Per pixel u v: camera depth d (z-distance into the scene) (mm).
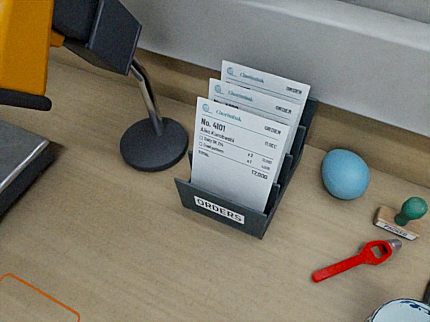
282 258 365
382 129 363
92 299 347
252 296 345
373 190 407
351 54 281
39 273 363
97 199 409
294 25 282
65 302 346
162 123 428
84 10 236
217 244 375
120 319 336
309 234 379
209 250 372
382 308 256
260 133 291
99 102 497
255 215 326
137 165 418
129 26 276
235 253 370
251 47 322
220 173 343
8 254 375
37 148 393
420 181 403
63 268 365
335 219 388
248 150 308
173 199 407
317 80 320
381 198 401
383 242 353
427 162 372
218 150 324
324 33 276
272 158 302
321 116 389
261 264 363
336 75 306
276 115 299
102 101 498
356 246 370
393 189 407
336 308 337
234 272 359
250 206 354
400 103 299
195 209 389
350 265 346
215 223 389
